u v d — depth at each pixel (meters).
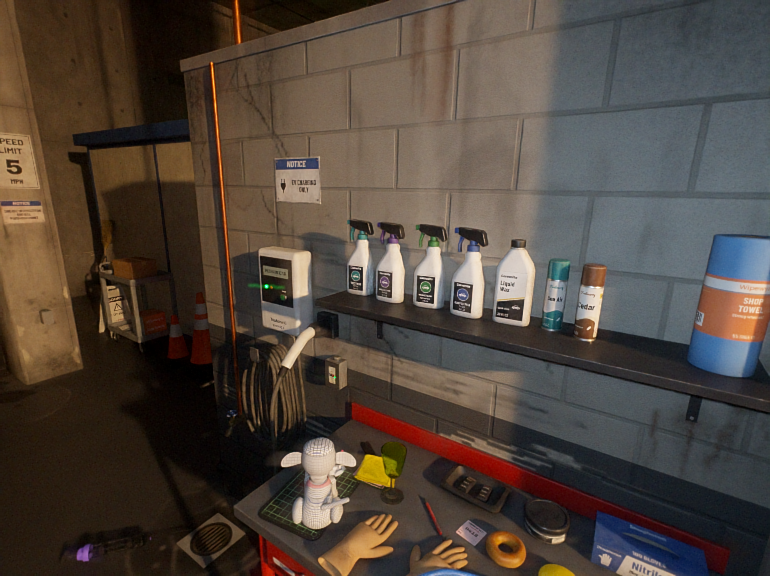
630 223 1.014
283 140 1.627
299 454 1.190
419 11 1.207
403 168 1.345
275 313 1.714
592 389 1.144
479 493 1.269
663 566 0.986
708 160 0.908
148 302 5.233
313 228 1.630
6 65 3.311
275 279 1.668
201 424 3.167
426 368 1.452
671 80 0.917
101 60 6.492
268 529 1.148
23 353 3.683
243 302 1.996
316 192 1.578
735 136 0.876
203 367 3.826
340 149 1.476
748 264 0.772
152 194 4.650
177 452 2.833
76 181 6.457
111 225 5.299
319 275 1.663
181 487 2.507
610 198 1.028
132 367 4.135
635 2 0.926
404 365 1.506
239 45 1.647
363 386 1.647
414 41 1.237
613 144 1.002
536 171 1.113
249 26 8.551
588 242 1.075
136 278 4.384
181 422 3.190
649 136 0.959
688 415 1.021
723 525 1.032
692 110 0.907
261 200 1.773
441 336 1.390
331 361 1.646
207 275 2.127
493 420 1.341
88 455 2.792
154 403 3.462
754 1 0.823
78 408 3.371
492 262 1.235
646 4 0.916
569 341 0.999
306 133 1.552
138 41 6.883
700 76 0.889
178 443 2.931
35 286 3.680
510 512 1.223
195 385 3.782
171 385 3.776
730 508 1.016
